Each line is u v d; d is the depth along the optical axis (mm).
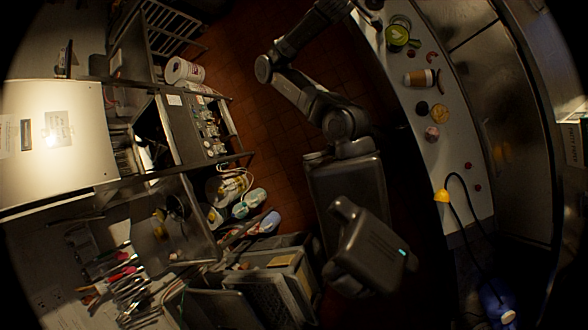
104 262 861
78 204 622
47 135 461
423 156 641
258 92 1857
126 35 1274
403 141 1147
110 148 751
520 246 530
